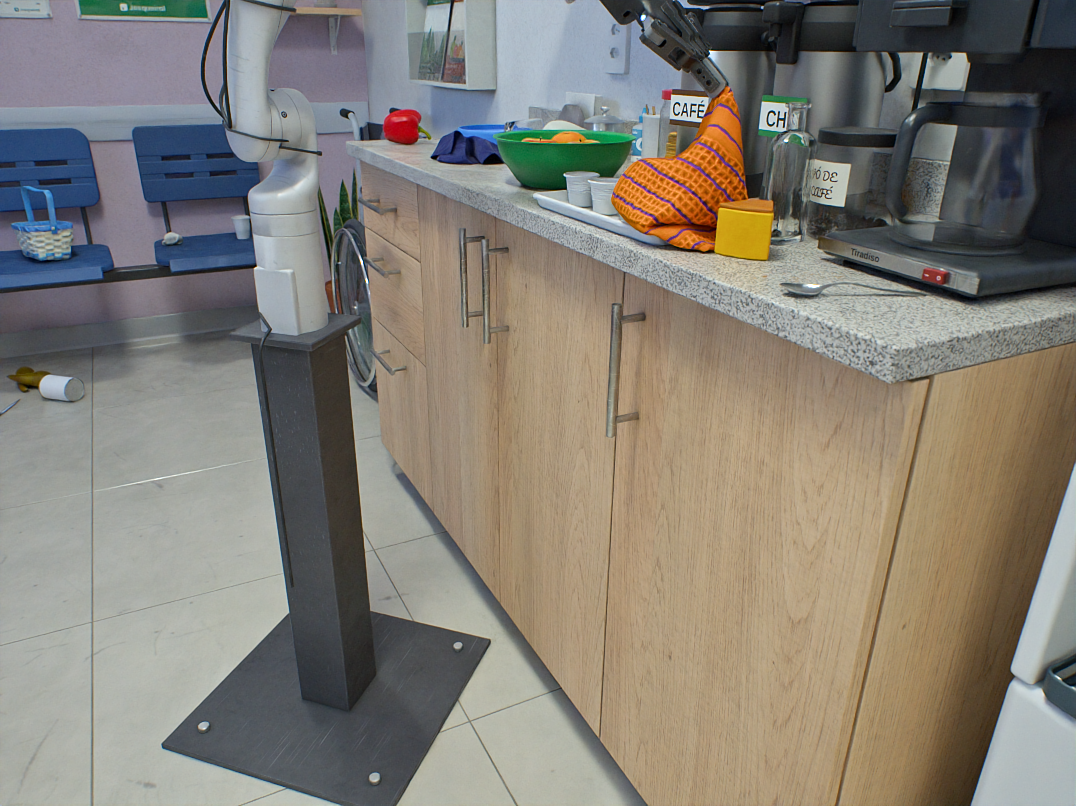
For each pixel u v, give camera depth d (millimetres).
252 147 1052
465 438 1592
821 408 716
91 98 2926
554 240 1048
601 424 1084
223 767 1337
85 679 1523
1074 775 669
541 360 1216
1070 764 670
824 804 809
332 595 1337
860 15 751
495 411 1422
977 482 714
